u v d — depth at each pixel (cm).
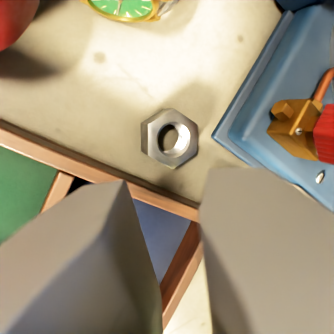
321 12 15.0
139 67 14.8
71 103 13.9
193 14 15.2
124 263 5.9
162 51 15.1
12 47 12.3
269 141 15.4
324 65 15.9
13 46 12.3
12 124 12.9
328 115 11.7
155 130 14.2
